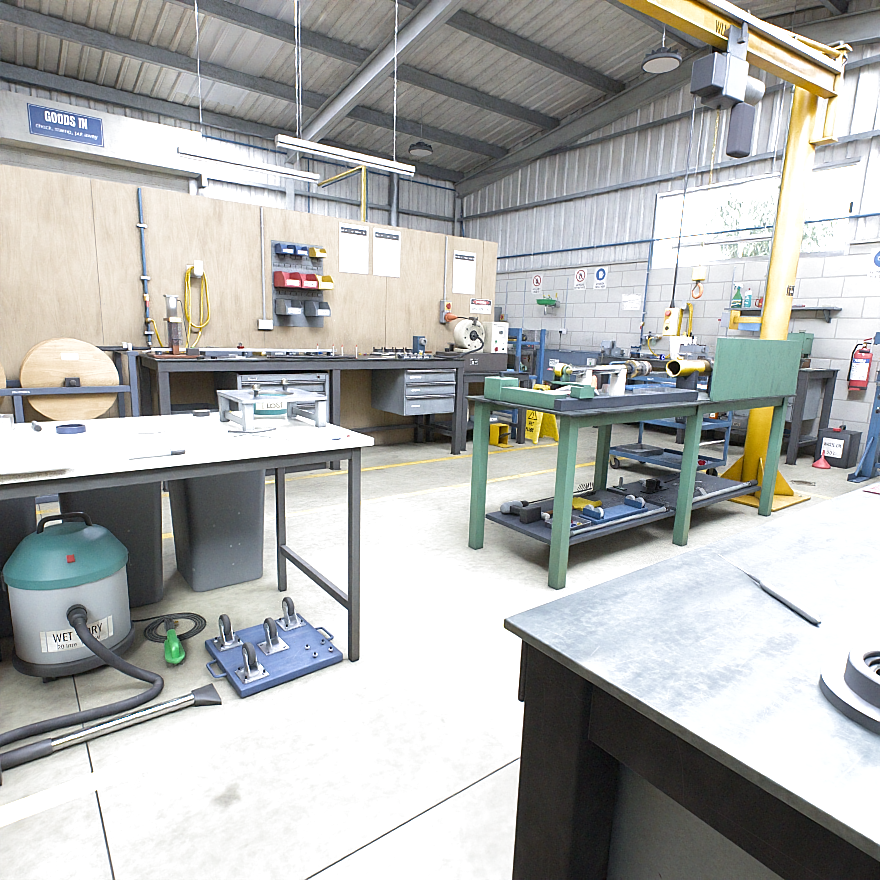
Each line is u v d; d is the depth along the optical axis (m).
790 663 0.454
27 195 3.792
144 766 1.510
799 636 0.496
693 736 0.371
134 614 2.290
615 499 3.432
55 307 3.990
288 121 7.872
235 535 2.531
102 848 1.273
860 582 0.613
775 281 4.005
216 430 1.901
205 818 1.359
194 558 2.454
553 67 6.621
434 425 5.941
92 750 1.561
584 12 5.950
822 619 0.528
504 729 1.699
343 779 1.490
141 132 6.828
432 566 2.853
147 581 2.347
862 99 5.398
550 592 2.610
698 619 0.520
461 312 6.097
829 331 5.792
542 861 0.518
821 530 0.780
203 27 5.829
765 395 3.467
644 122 7.196
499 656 2.080
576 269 8.235
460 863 1.266
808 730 0.376
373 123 7.695
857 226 5.513
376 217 9.292
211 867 1.237
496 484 4.432
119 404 4.292
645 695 0.407
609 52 6.656
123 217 4.134
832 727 0.380
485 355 5.688
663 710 0.392
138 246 4.222
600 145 7.727
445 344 6.046
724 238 6.194
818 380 5.685
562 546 2.597
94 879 1.202
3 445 1.483
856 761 0.350
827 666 0.435
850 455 5.394
